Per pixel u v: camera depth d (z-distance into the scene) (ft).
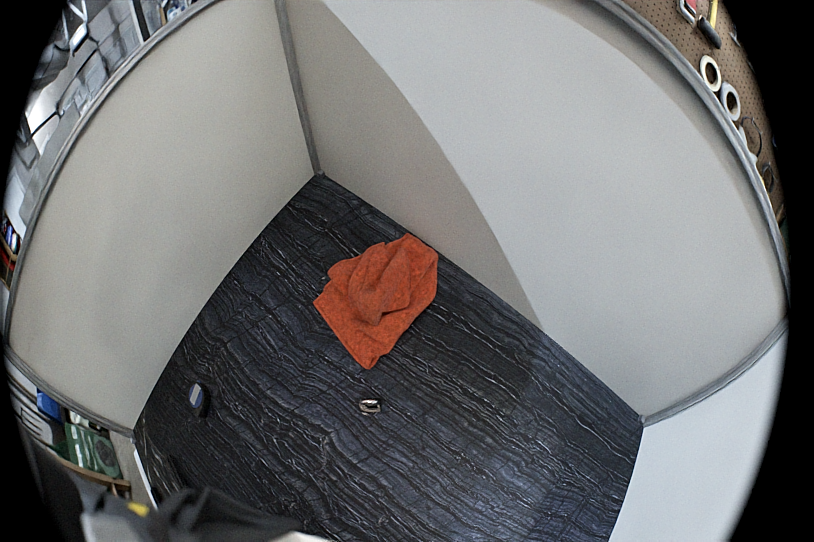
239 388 1.823
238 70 1.476
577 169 1.028
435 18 1.009
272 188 2.380
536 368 1.831
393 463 1.607
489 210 1.628
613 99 0.689
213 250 2.036
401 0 1.027
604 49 0.588
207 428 1.656
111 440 3.174
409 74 1.346
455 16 0.943
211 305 2.150
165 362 1.852
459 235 1.988
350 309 2.060
